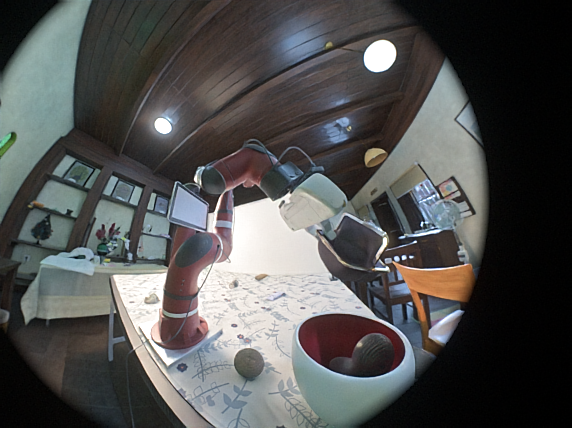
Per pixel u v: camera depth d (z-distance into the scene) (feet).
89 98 3.281
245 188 12.843
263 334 0.887
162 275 3.373
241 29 2.214
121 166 6.761
